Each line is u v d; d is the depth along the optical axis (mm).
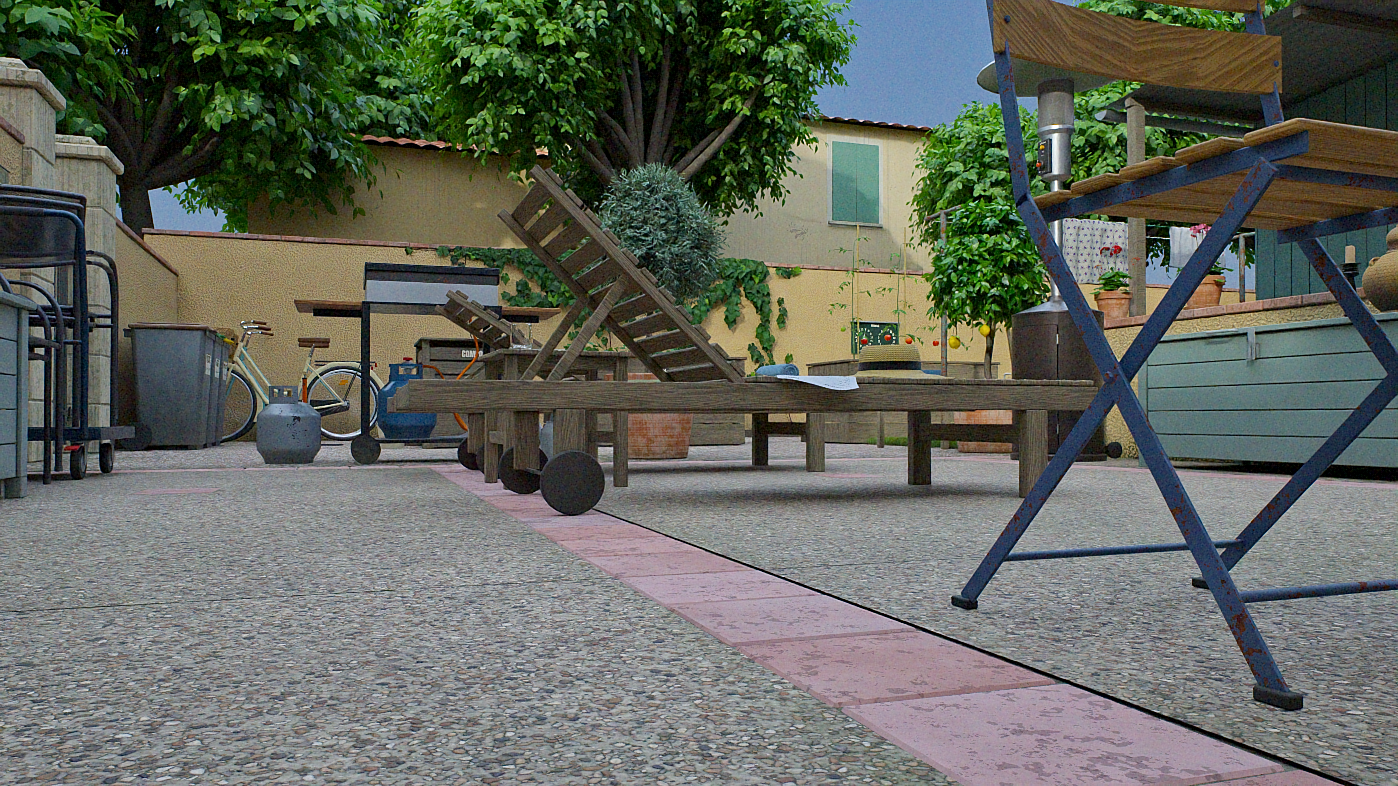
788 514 2317
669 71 13735
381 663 913
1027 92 5709
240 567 1502
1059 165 5247
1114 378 937
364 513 2354
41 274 5165
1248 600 822
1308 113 5999
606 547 1733
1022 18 1105
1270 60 1231
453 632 1045
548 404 2330
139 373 6952
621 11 11836
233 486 3296
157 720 741
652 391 2415
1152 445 894
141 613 1149
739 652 954
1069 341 5079
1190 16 14332
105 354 6543
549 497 2286
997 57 1103
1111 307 5773
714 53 13076
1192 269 868
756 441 4695
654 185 5320
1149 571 1453
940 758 659
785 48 13520
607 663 912
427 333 10411
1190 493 2943
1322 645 980
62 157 6382
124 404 7373
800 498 2777
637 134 13200
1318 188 986
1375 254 5603
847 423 8478
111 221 6695
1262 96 1246
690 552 1684
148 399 6977
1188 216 1112
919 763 647
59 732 713
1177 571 1453
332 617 1124
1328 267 1163
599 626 1074
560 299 10772
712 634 1046
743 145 13813
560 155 12942
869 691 821
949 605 1192
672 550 1693
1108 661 917
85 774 629
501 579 1388
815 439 4145
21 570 1475
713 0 12359
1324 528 2012
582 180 15058
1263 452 3930
